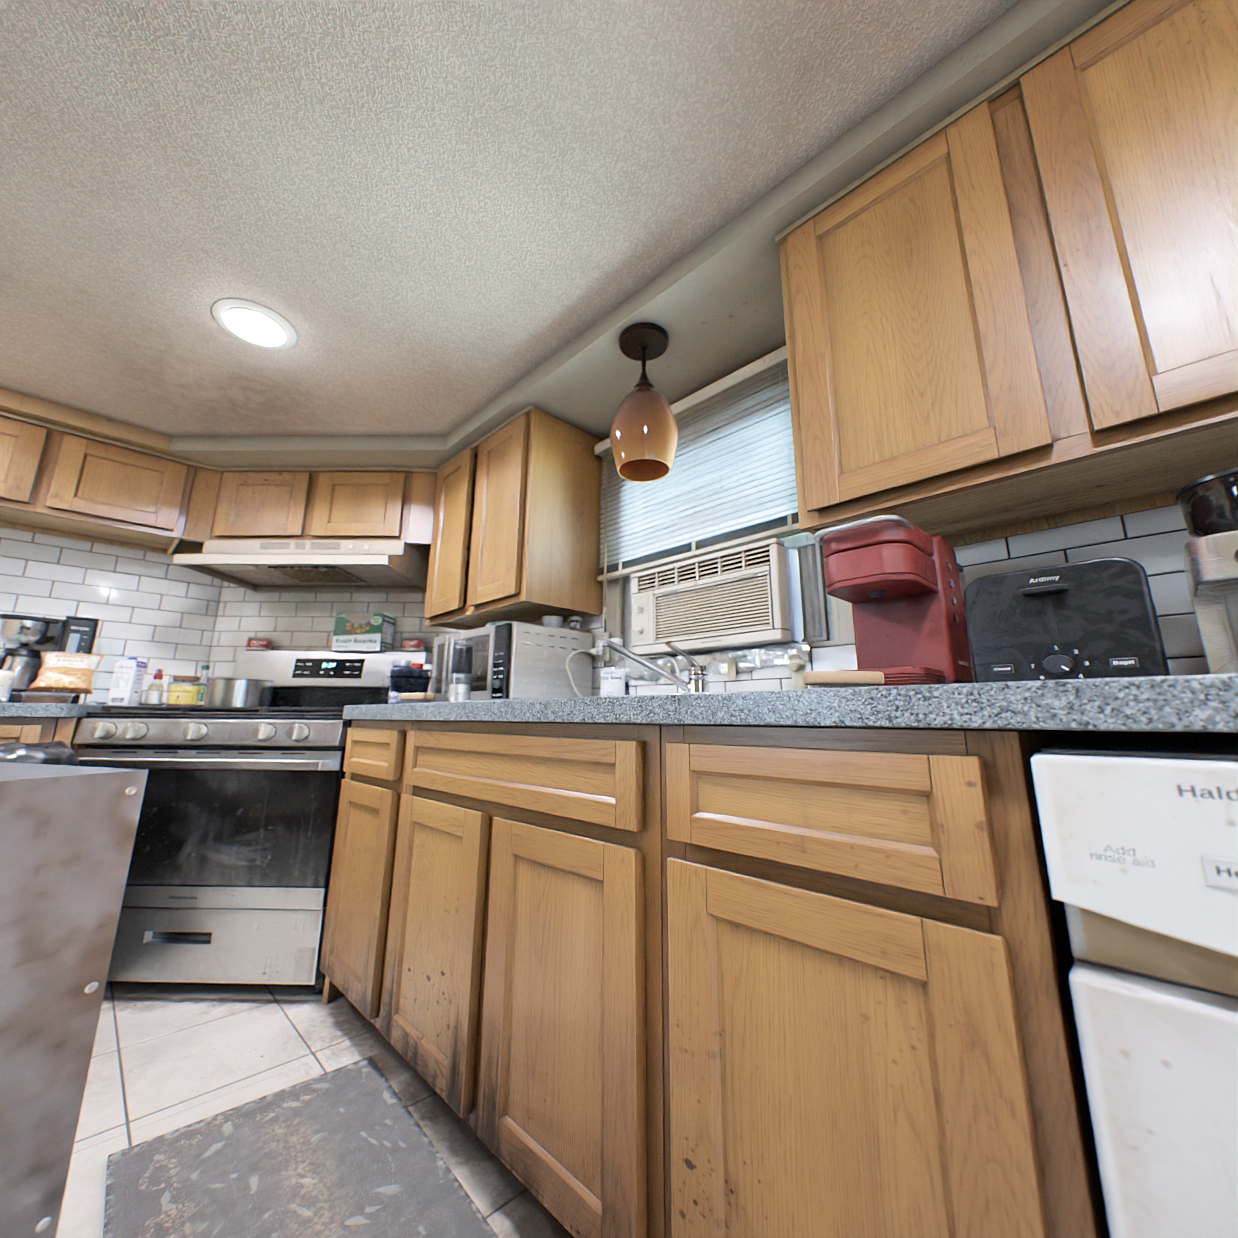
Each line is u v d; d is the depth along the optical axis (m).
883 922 0.477
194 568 2.001
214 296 1.341
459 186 1.059
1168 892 0.348
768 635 1.238
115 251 1.213
